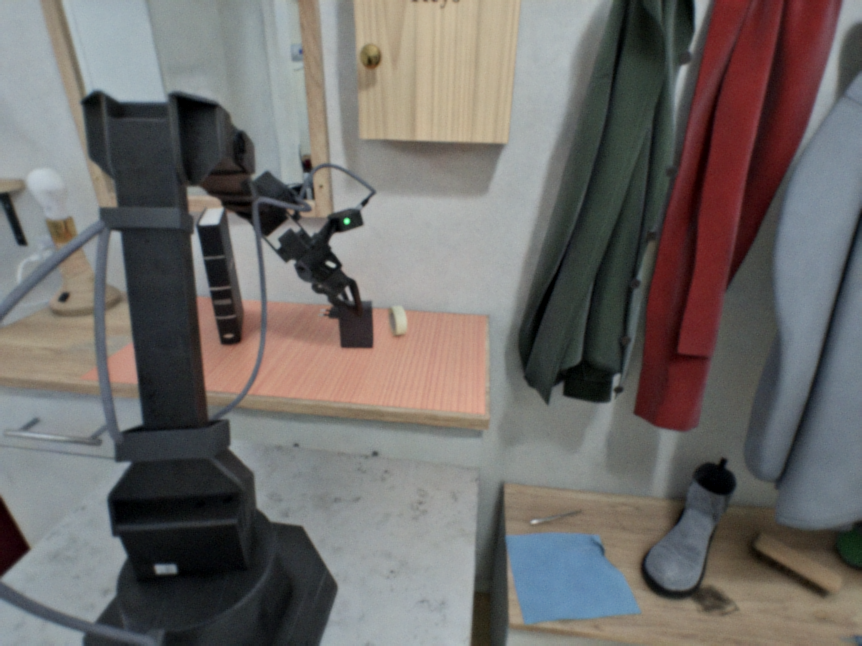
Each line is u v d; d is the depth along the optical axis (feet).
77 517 1.686
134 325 1.070
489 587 4.476
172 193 1.035
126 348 2.616
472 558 1.576
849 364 2.137
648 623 2.801
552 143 2.672
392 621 1.378
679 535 3.125
